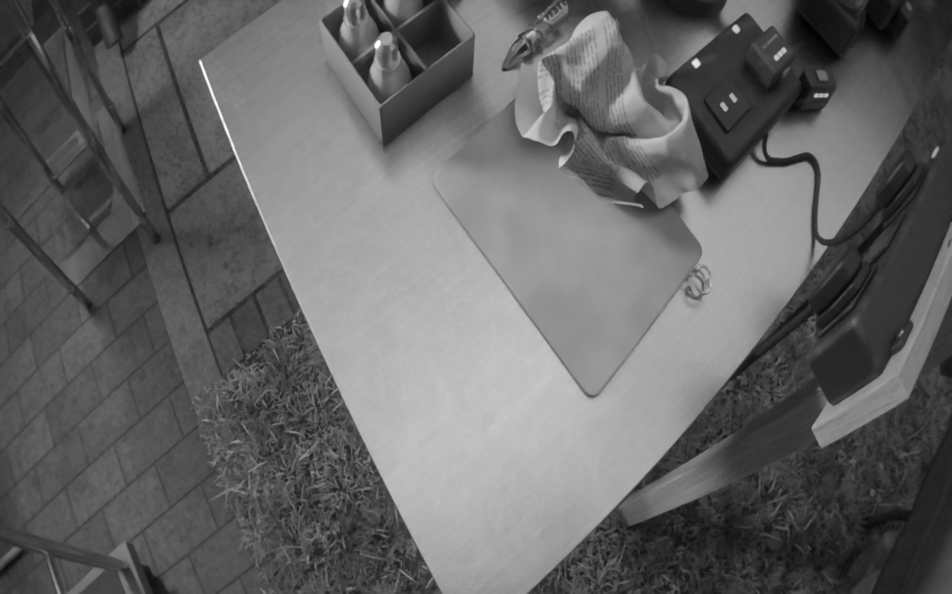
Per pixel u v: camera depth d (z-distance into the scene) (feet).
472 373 1.608
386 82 1.704
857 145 1.906
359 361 1.611
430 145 1.821
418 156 1.808
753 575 4.004
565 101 1.776
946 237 1.127
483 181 1.771
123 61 5.425
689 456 4.312
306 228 1.728
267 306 4.620
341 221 1.737
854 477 4.221
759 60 1.755
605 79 1.724
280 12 1.991
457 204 1.746
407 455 1.537
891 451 4.240
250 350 4.506
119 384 4.368
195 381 4.407
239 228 4.830
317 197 1.760
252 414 4.348
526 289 1.670
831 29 1.983
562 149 1.813
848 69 2.032
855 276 1.130
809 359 1.251
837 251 4.894
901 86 2.042
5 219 3.236
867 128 1.939
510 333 1.645
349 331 1.636
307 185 1.772
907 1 2.009
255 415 4.341
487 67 1.919
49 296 4.583
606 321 1.646
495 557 1.461
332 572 4.015
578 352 1.617
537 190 1.766
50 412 4.251
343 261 1.699
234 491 4.088
